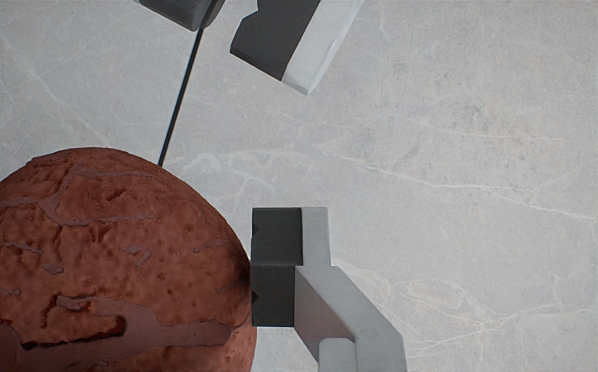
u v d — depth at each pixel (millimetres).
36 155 277
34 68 274
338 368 130
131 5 270
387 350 133
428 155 270
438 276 275
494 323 275
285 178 274
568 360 275
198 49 270
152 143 275
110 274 149
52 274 149
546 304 274
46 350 148
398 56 267
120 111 274
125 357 149
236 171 274
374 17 266
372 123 270
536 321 274
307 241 152
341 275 146
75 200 153
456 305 275
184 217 158
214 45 270
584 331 274
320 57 128
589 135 266
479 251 273
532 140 268
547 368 276
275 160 273
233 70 270
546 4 262
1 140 278
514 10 263
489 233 272
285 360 281
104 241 151
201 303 155
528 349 276
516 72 265
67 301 148
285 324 159
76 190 154
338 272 146
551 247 271
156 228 155
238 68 270
